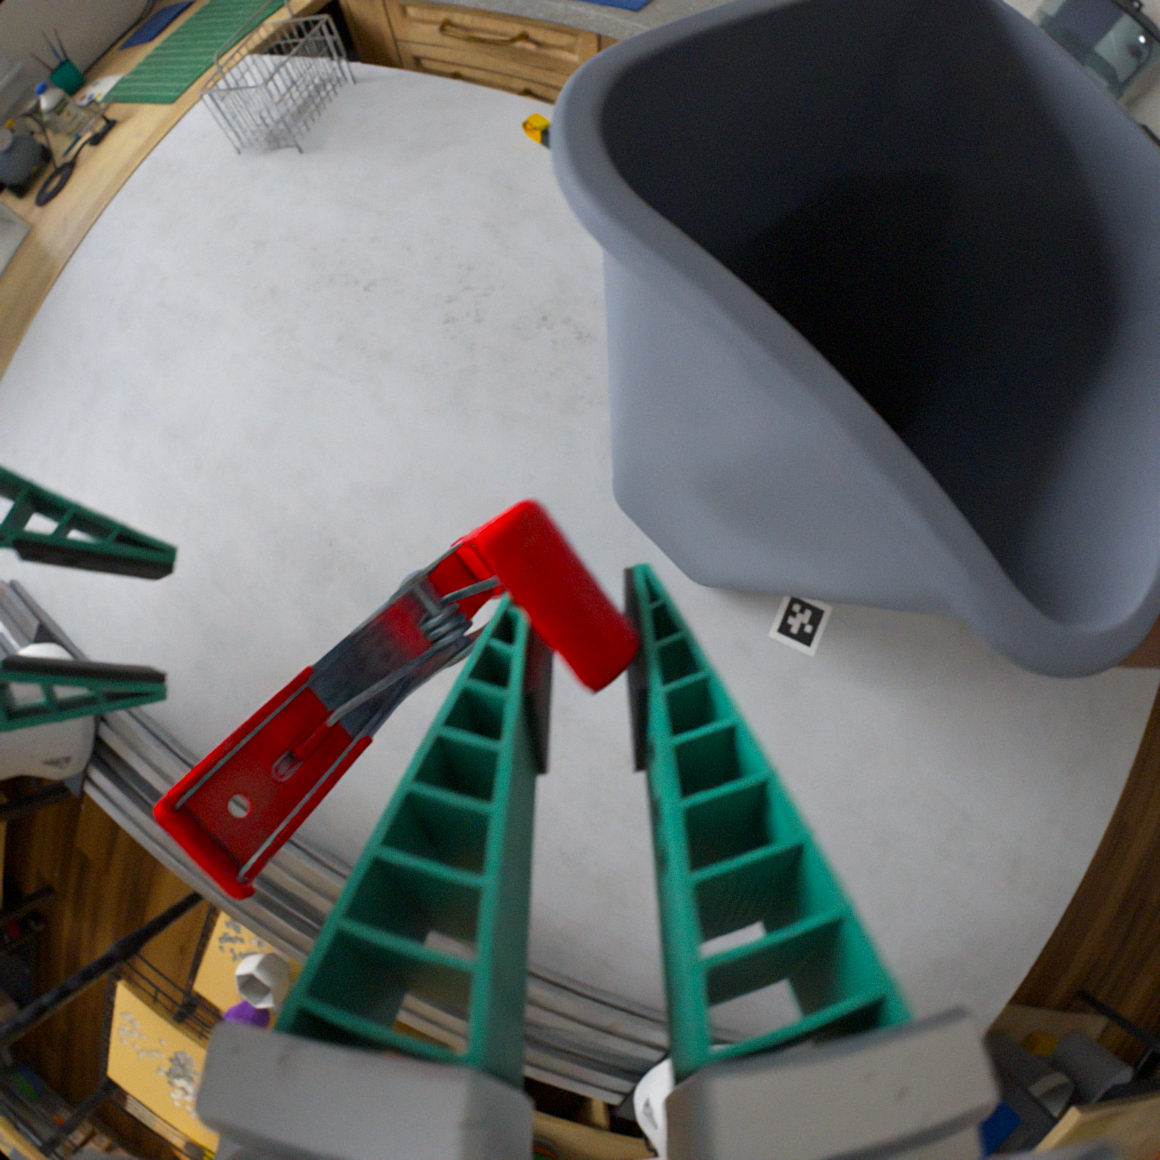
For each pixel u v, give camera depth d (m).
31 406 0.484
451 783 0.076
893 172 0.257
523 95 0.755
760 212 0.246
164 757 0.426
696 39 0.106
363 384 0.495
